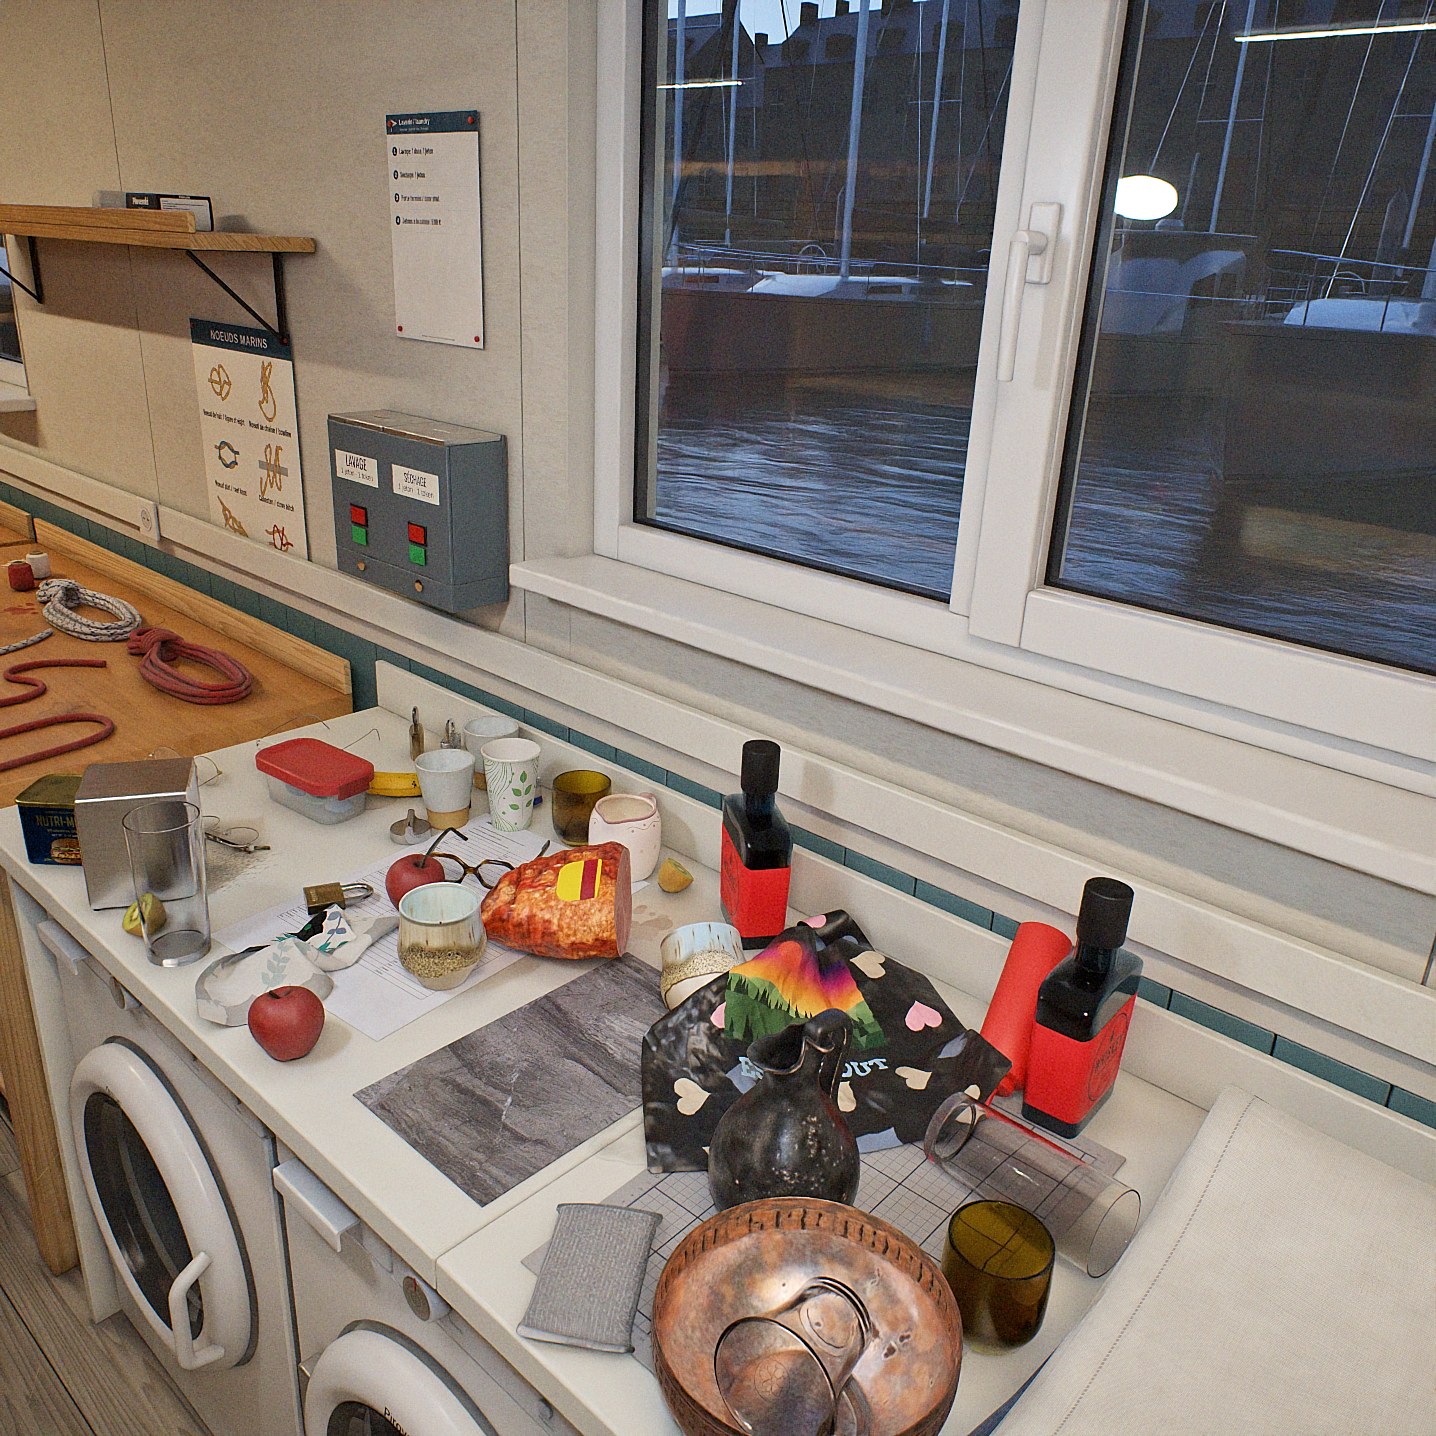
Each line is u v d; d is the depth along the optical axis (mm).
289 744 1709
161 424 2432
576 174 1492
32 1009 1742
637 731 1615
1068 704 1203
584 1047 1203
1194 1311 868
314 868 1518
